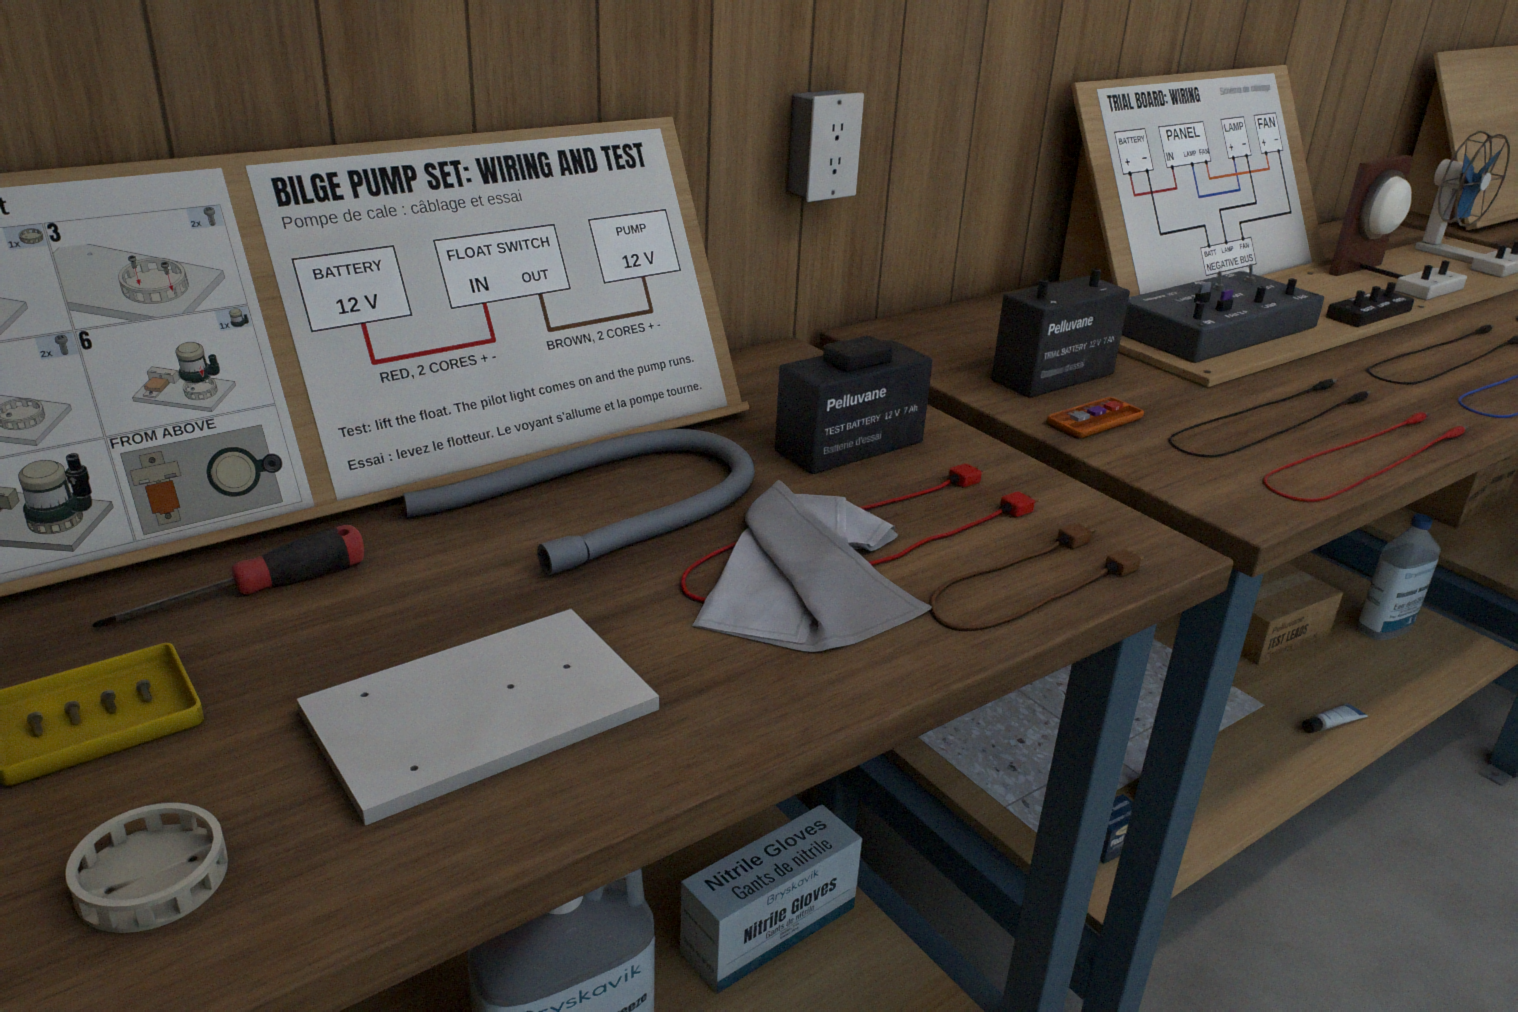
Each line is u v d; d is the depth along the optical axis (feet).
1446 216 6.393
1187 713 4.109
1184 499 3.816
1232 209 5.819
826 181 4.620
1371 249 6.075
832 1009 4.530
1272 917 6.070
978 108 5.140
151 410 3.210
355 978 2.114
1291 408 4.530
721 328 4.201
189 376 3.265
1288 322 5.098
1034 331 4.402
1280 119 6.077
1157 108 5.555
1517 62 7.484
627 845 2.402
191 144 3.392
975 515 3.657
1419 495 4.119
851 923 4.905
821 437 3.801
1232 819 5.556
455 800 2.458
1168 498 3.817
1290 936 5.965
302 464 3.411
